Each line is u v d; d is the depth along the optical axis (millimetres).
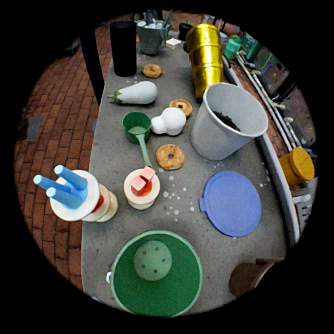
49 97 1432
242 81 2206
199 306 270
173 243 265
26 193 977
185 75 630
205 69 456
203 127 360
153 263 300
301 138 1700
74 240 919
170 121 406
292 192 1277
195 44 455
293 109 1783
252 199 399
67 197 155
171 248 300
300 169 1047
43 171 1084
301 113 1649
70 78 1612
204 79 465
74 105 1431
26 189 990
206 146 394
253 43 2385
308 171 1061
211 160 447
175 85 583
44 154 1148
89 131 1324
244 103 398
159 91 550
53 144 1203
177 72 630
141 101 466
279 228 383
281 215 403
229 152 391
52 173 1093
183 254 250
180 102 502
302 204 795
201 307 268
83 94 1519
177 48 749
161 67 629
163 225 342
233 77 592
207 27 424
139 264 294
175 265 285
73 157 1185
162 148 405
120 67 511
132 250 263
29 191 990
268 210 404
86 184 200
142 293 227
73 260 860
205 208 366
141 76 576
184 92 572
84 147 1243
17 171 1028
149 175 234
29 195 977
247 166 461
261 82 2350
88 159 1201
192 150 452
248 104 389
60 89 1506
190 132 475
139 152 418
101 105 474
